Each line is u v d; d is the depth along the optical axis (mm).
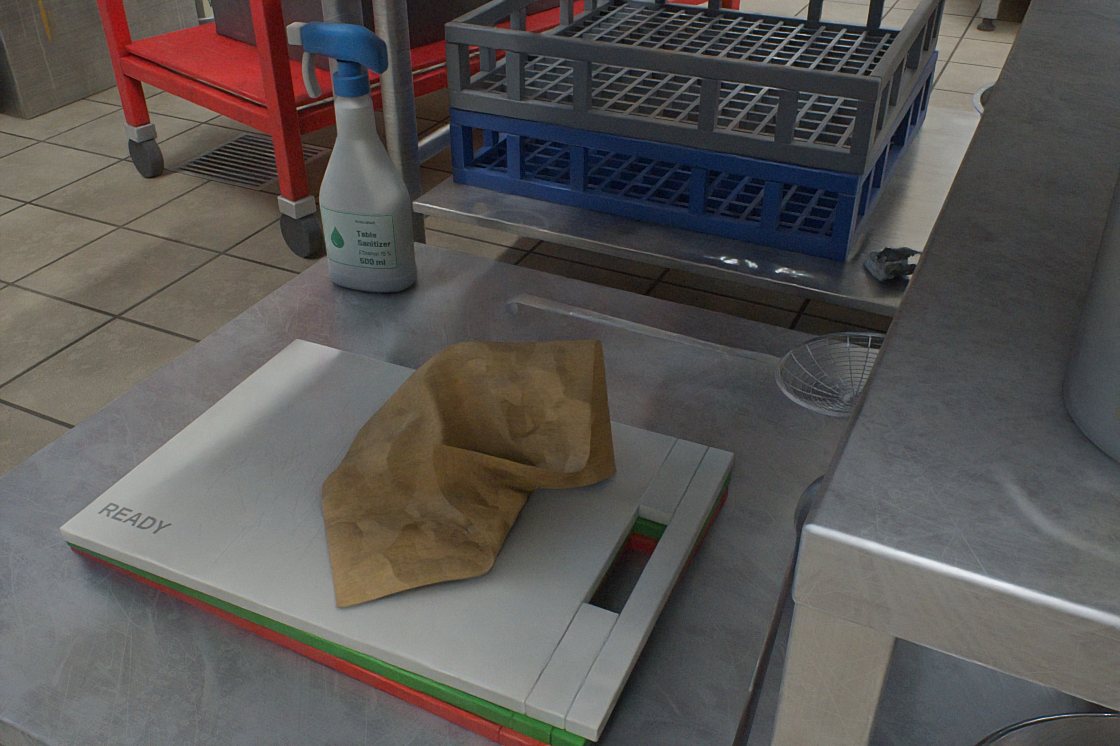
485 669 603
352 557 668
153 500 729
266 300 1039
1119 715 574
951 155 1378
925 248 410
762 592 702
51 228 1567
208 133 1898
